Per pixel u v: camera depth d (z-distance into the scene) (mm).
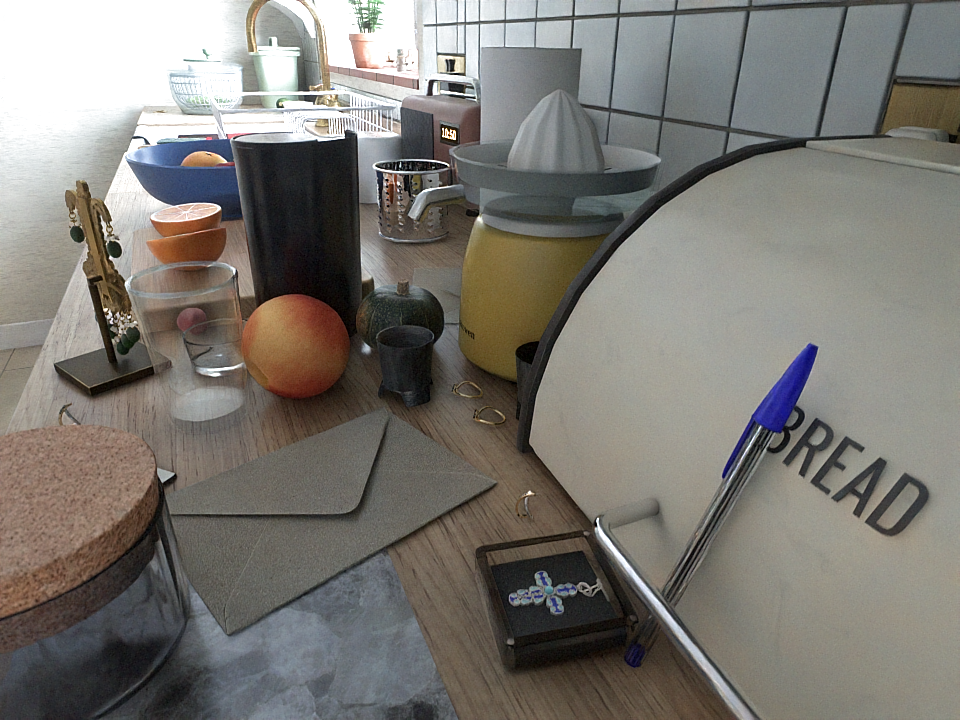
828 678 207
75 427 278
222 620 283
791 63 539
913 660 186
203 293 593
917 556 192
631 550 304
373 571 313
